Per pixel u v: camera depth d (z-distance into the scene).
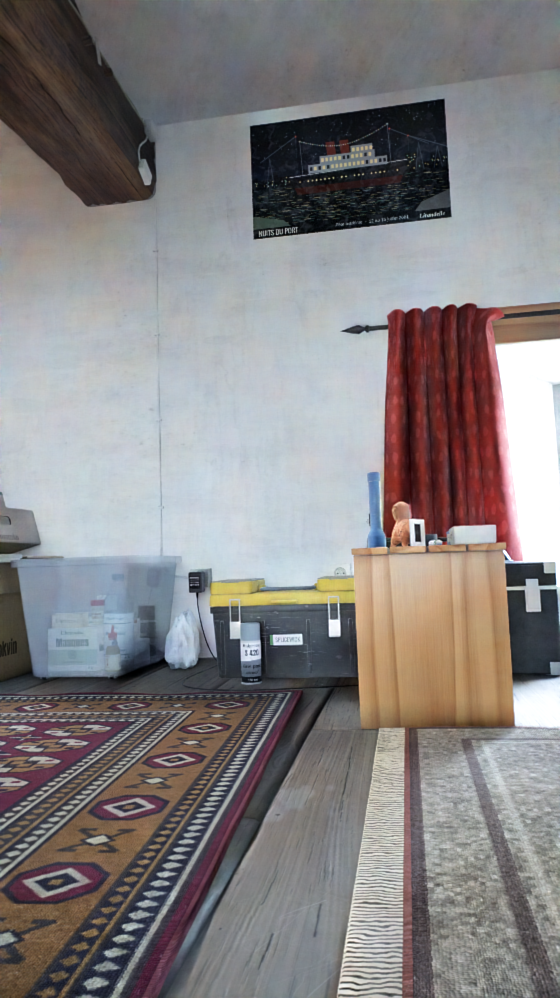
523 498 2.429
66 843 0.779
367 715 1.285
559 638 1.765
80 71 1.945
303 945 0.566
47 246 2.587
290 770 1.049
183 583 2.393
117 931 0.585
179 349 2.466
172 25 2.241
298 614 1.879
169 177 2.528
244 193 2.474
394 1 2.159
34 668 2.176
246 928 0.595
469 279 2.316
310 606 1.869
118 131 2.191
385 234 2.376
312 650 1.871
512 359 2.399
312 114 2.456
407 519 1.457
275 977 0.524
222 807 0.872
